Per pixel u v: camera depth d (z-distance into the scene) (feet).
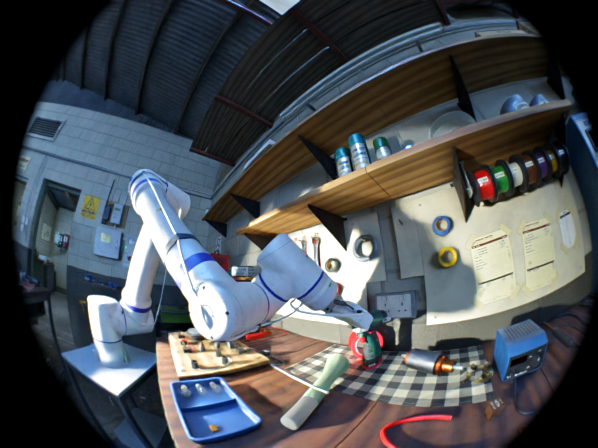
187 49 3.272
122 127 4.311
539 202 0.623
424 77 1.203
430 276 1.475
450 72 1.007
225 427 0.433
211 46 3.543
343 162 1.968
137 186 1.144
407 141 1.941
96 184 3.373
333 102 1.728
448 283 1.320
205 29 2.744
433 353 0.910
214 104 3.705
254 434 0.437
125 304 1.274
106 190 3.832
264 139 4.708
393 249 1.892
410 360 1.019
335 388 0.989
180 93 5.180
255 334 2.371
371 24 1.828
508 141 0.680
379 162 1.291
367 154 1.703
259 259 1.219
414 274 1.604
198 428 0.341
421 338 1.386
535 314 0.459
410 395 0.670
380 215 2.088
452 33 1.114
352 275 2.131
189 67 4.091
